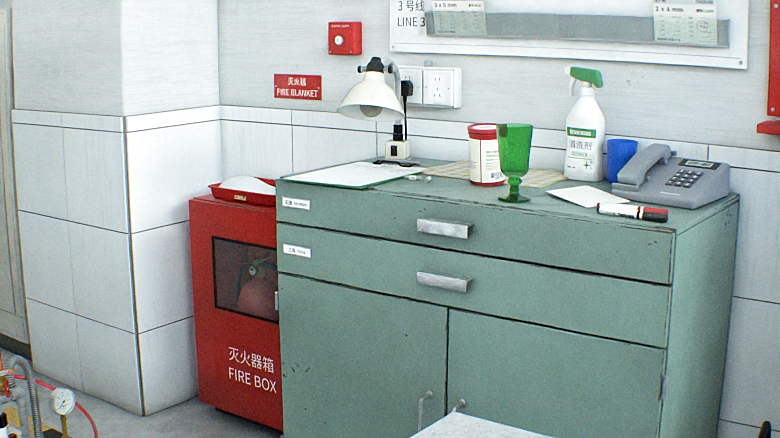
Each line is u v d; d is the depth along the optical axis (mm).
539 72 2278
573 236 1782
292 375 2280
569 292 1807
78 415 2798
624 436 1785
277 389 2622
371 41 2552
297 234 2191
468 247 1924
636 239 1707
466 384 1984
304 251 2185
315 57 2675
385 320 2082
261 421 2686
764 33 1938
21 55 2899
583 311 1795
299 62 2712
